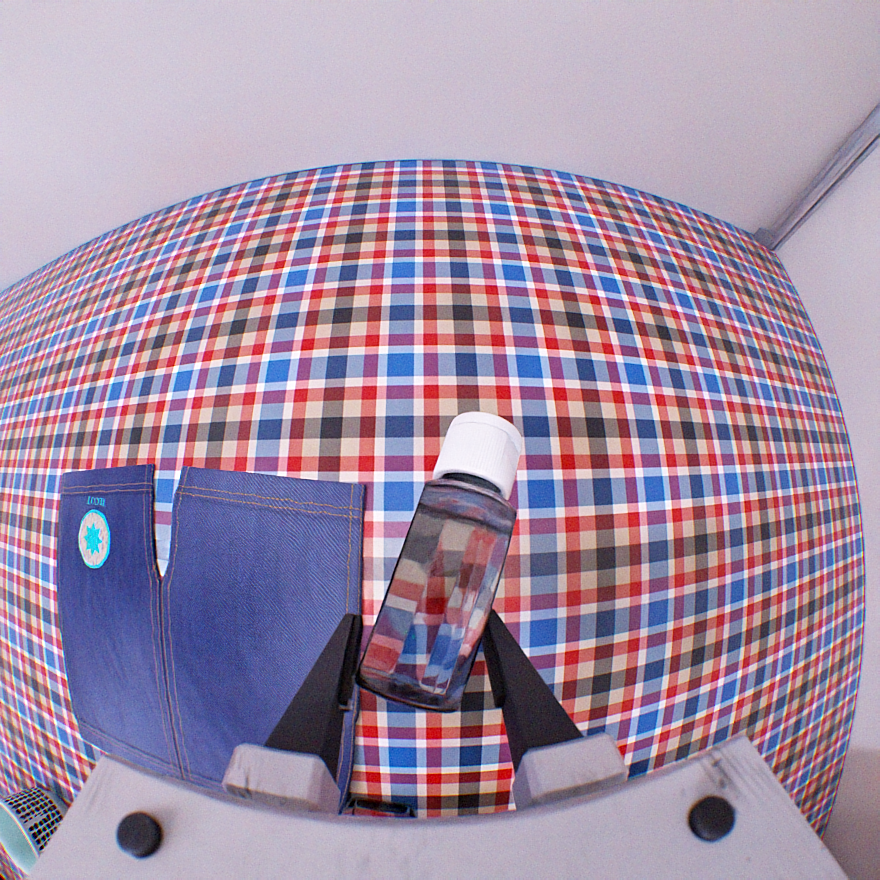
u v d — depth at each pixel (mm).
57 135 130
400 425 208
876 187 101
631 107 181
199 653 171
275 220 255
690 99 151
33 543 185
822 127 107
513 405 211
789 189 190
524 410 210
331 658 78
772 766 135
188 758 150
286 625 178
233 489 194
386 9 120
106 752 144
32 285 267
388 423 208
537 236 247
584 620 181
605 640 177
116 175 207
